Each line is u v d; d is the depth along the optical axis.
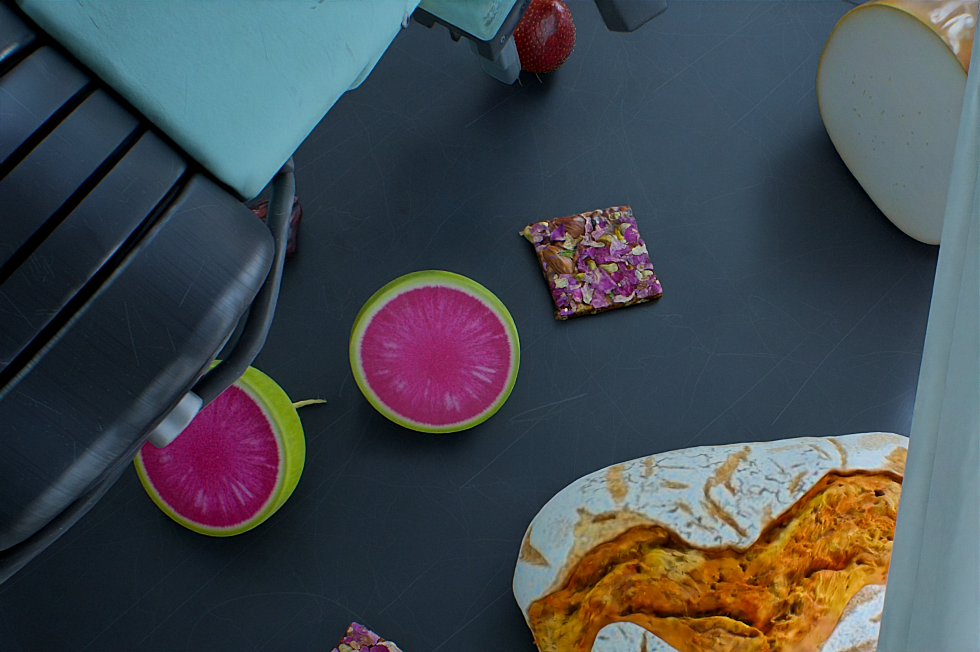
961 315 0.104
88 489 0.320
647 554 0.639
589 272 0.753
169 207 0.308
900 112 0.759
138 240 0.300
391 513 0.690
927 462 0.105
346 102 0.777
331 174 0.757
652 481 0.656
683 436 0.735
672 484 0.655
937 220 0.773
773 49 0.847
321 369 0.712
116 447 0.297
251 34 0.344
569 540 0.641
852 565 0.649
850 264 0.797
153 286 0.297
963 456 0.093
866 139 0.792
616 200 0.785
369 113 0.777
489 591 0.683
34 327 0.285
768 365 0.762
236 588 0.662
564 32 0.777
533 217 0.770
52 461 0.293
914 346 0.784
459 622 0.675
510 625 0.679
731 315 0.770
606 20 0.649
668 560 0.631
